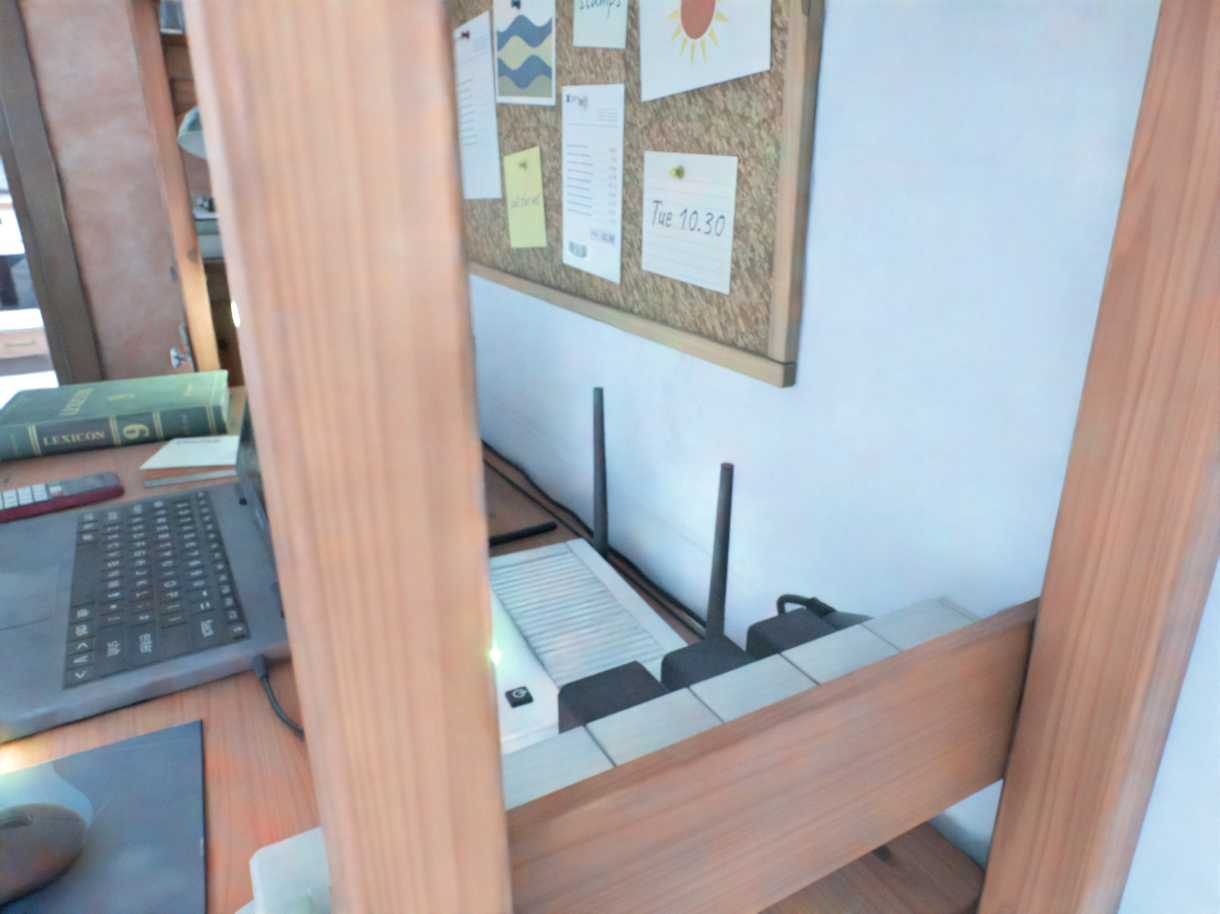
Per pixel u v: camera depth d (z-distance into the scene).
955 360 0.383
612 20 0.583
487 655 0.144
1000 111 0.341
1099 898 0.320
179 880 0.388
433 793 0.145
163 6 1.587
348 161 0.107
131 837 0.413
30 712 0.485
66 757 0.468
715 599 0.492
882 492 0.439
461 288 0.121
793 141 0.435
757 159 0.470
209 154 0.129
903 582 0.437
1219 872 0.315
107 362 1.934
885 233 0.407
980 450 0.379
